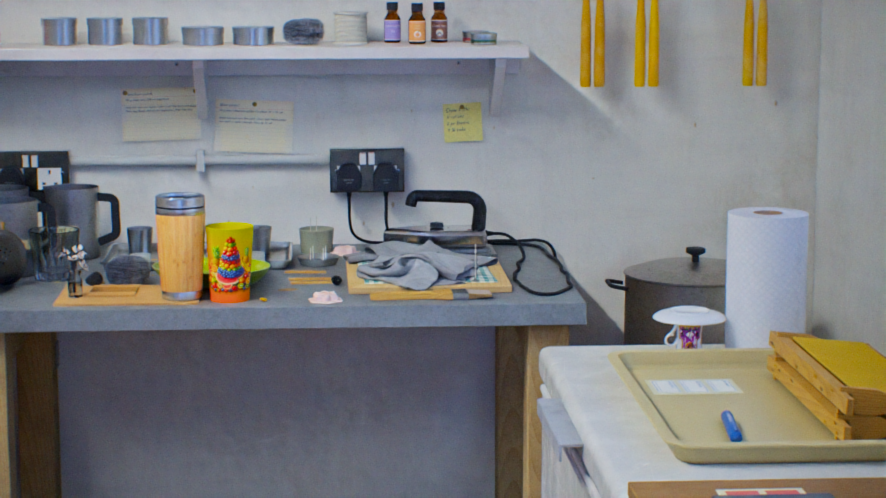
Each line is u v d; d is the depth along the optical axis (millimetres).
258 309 3209
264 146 3817
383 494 3947
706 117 3867
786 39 3853
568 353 3087
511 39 3819
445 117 3831
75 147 3799
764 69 3797
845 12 3672
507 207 3870
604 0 3817
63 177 3765
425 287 3313
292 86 3805
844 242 3694
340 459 3930
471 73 3800
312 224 3852
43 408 3792
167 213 3207
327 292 3272
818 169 3880
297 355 3891
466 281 3367
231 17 3777
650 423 2648
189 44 3649
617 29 3828
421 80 3820
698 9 3832
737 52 3850
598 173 3871
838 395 2525
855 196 3615
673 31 3836
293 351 3890
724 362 2968
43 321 3190
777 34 3850
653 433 2596
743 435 2569
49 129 3790
